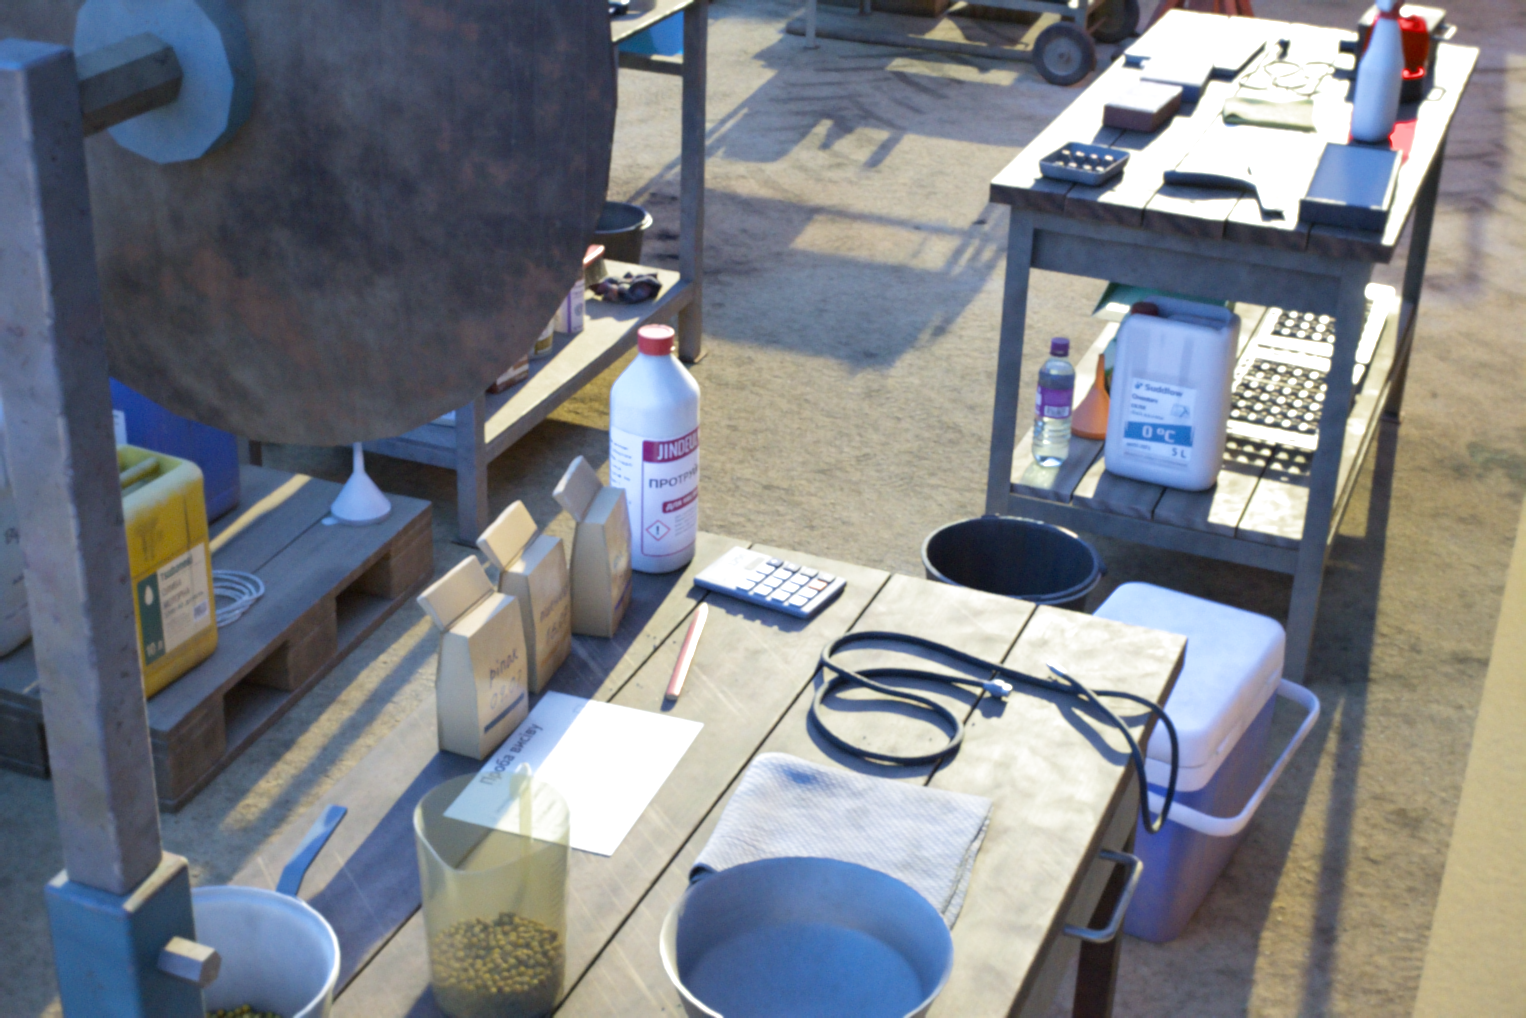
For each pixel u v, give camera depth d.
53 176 0.613
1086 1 6.709
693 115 4.478
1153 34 4.187
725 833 1.733
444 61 0.646
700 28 4.394
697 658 2.012
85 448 0.652
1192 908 2.982
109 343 0.755
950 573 3.510
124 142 0.680
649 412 2.076
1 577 3.180
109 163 0.704
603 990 1.582
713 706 1.938
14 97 0.597
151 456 3.174
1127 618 3.053
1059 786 1.839
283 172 0.679
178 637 3.165
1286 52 4.164
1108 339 4.203
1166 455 3.587
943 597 2.131
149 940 0.725
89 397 0.649
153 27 0.658
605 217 5.071
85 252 0.633
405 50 0.647
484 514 3.917
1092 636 2.071
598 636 2.042
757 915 1.601
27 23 0.695
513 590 1.905
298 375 0.723
